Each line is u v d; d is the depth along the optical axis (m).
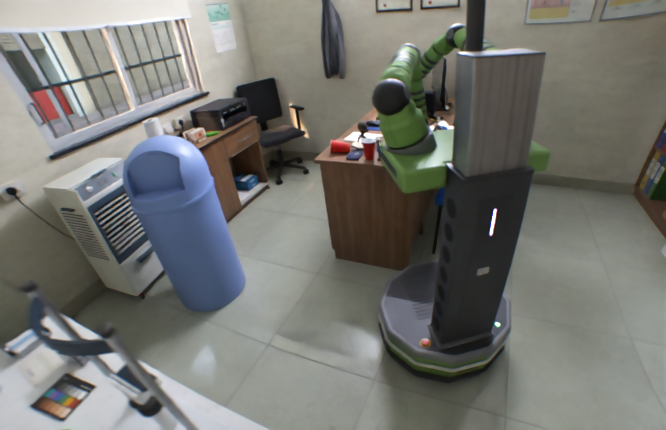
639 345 1.422
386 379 1.481
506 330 1.331
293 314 1.892
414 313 1.482
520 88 0.783
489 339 1.304
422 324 1.424
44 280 1.842
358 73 3.009
